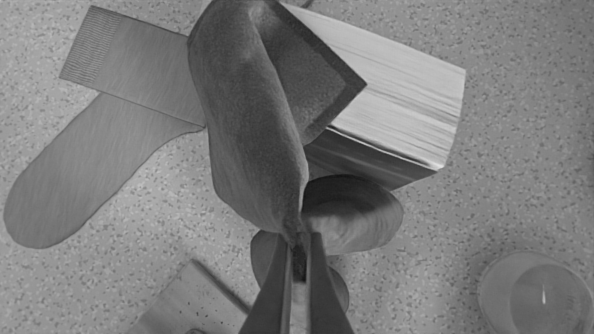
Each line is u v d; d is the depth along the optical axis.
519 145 0.339
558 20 0.351
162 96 0.353
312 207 0.175
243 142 0.149
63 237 0.344
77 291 0.340
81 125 0.355
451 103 0.169
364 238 0.188
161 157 0.351
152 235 0.343
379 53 0.173
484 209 0.334
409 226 0.335
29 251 0.346
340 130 0.176
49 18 0.372
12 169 0.356
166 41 0.360
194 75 0.176
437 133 0.168
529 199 0.333
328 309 0.107
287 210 0.129
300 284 0.131
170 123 0.352
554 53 0.348
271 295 0.112
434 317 0.325
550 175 0.335
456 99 0.169
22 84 0.365
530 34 0.351
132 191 0.348
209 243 0.340
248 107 0.148
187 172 0.348
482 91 0.346
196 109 0.349
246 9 0.158
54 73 0.365
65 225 0.345
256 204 0.152
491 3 0.356
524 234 0.330
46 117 0.360
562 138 0.338
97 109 0.356
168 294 0.324
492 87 0.346
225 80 0.153
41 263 0.344
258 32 0.173
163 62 0.357
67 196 0.348
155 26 0.365
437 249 0.332
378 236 0.212
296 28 0.171
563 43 0.349
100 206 0.347
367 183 0.260
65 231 0.344
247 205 0.170
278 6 0.175
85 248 0.344
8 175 0.355
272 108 0.148
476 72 0.349
